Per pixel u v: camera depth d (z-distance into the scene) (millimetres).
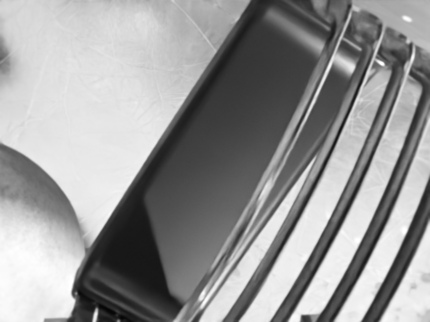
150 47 517
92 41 516
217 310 486
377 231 159
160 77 514
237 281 490
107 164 501
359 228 501
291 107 251
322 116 252
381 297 161
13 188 377
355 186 159
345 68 248
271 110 251
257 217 261
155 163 256
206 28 522
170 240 263
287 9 238
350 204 158
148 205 259
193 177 257
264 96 250
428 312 492
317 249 159
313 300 491
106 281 263
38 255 382
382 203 164
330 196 504
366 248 160
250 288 156
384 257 498
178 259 264
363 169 160
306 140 254
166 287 267
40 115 504
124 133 505
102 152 502
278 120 252
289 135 158
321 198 504
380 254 499
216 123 252
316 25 239
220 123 252
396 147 513
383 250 499
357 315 490
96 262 264
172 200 259
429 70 179
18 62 510
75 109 506
